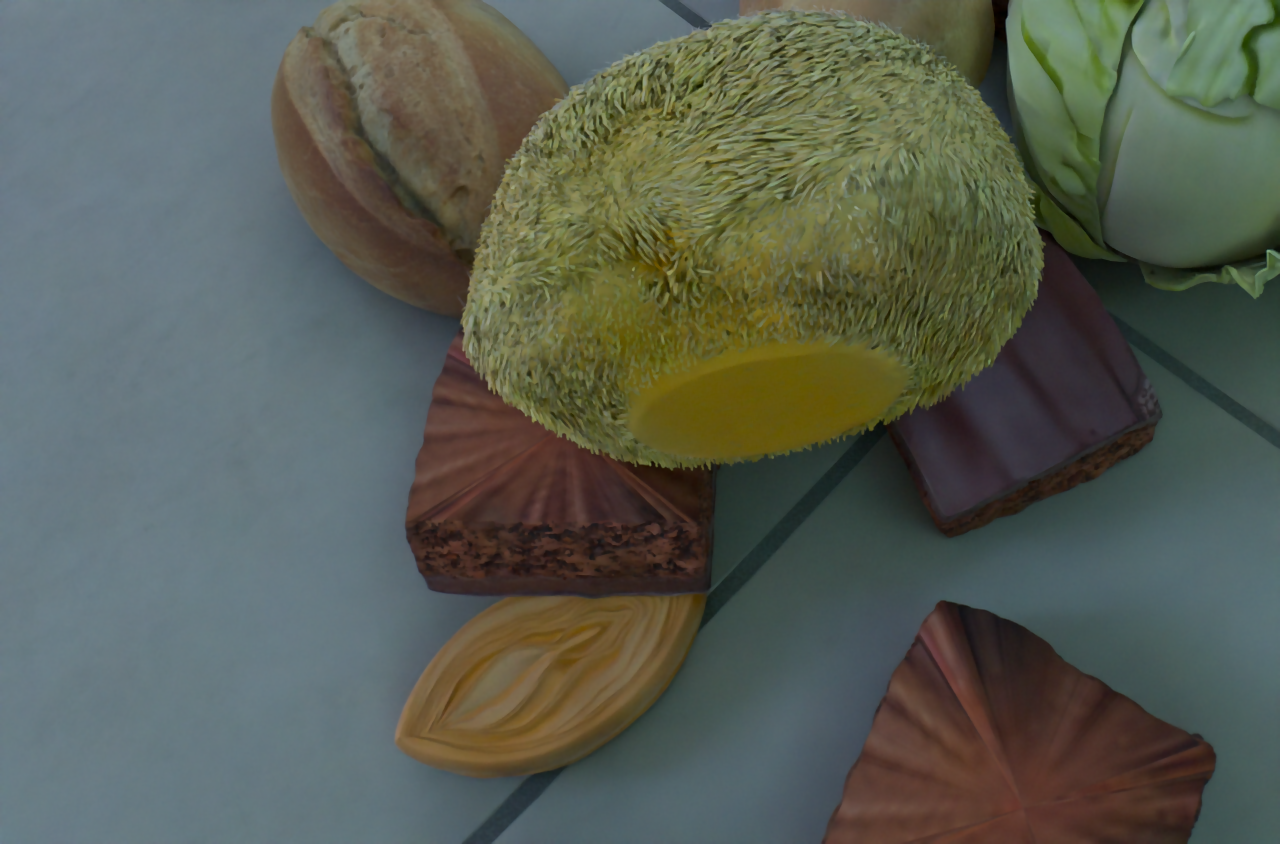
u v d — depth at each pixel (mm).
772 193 245
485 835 288
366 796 294
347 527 344
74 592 328
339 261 406
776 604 329
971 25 375
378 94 357
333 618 325
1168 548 336
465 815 291
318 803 292
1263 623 320
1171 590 328
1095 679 286
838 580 333
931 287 254
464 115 356
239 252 408
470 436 322
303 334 387
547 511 301
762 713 309
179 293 397
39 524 342
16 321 389
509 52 377
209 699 309
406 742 284
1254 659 314
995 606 327
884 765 273
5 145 440
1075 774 271
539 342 258
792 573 335
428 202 351
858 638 322
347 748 302
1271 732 301
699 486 309
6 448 358
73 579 331
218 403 370
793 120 253
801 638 322
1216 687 309
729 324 251
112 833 285
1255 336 381
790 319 249
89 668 314
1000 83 453
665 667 301
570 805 293
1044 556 336
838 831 264
